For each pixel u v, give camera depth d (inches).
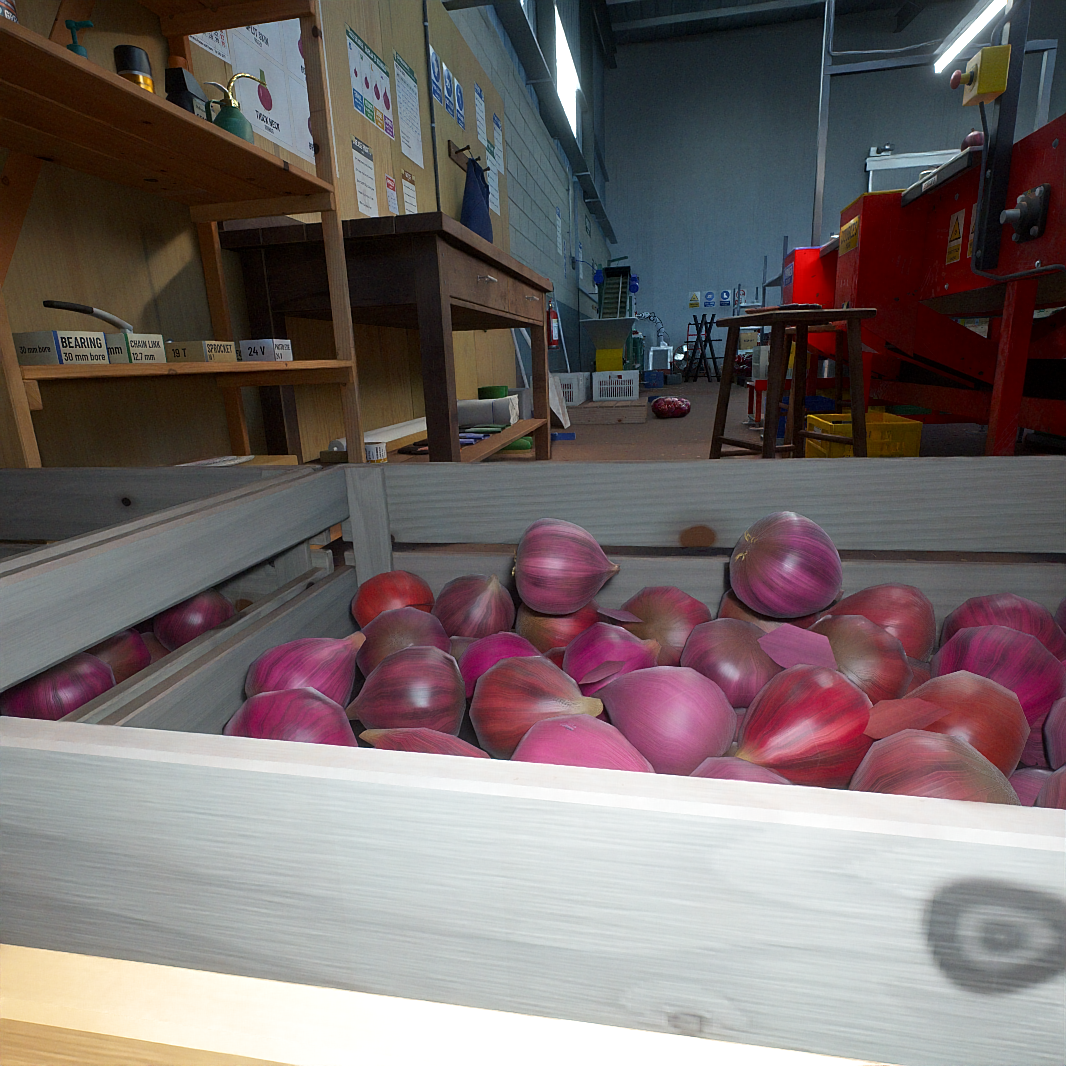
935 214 83.23
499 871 4.93
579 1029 3.02
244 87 76.34
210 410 71.20
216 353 50.89
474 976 5.25
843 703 11.46
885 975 4.49
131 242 60.43
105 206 57.59
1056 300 117.37
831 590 14.19
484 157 178.59
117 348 43.53
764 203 587.00
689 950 4.76
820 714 11.40
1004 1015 4.38
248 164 54.77
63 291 53.63
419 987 5.40
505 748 12.43
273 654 13.94
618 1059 2.88
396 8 119.39
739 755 11.42
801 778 11.44
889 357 133.06
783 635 13.91
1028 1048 4.40
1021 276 62.61
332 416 97.55
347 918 5.37
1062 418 77.96
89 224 56.00
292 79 86.23
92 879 5.88
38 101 40.71
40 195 51.58
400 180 121.90
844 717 11.36
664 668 12.52
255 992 3.26
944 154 546.38
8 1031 3.27
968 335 88.37
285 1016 3.14
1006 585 17.97
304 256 72.76
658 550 71.55
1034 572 17.74
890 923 4.38
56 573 11.17
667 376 461.17
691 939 4.74
